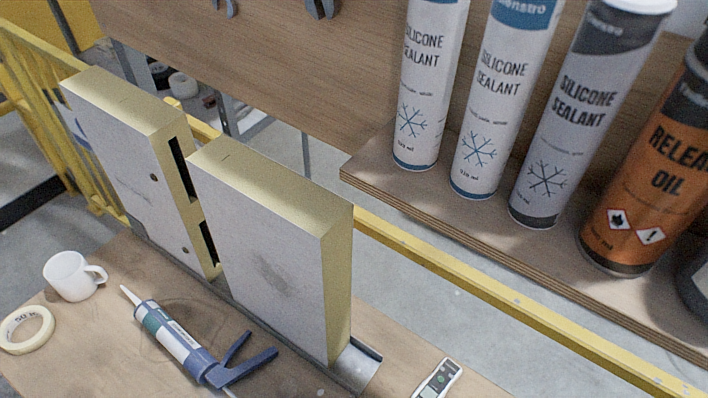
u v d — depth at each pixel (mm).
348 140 654
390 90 550
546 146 370
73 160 2060
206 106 1657
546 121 363
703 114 282
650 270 403
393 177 476
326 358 905
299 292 775
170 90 1728
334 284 747
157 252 1154
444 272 888
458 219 439
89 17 2602
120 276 1105
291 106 684
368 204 2425
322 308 758
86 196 2272
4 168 2556
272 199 663
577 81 323
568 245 420
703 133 287
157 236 1093
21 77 1733
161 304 1056
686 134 295
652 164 322
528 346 1906
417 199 456
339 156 2675
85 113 860
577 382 1809
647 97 386
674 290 390
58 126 1820
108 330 1011
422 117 430
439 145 471
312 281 715
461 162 435
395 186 467
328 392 930
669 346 367
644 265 383
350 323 931
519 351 1891
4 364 956
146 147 782
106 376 943
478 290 859
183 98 1691
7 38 1540
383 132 525
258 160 718
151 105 808
